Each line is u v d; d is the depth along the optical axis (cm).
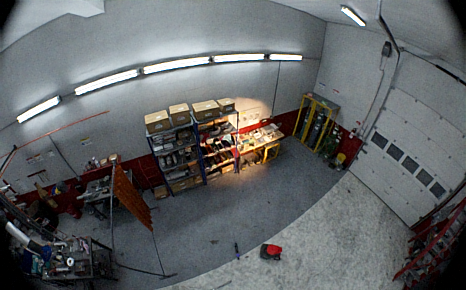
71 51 132.2
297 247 252.9
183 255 239.5
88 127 207.3
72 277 90.7
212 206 338.6
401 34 146.0
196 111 266.7
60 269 85.5
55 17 84.8
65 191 201.7
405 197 232.9
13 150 99.1
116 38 166.6
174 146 287.5
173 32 208.8
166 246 249.8
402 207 238.8
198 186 383.1
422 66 152.9
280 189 378.8
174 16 193.8
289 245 258.7
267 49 313.5
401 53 191.9
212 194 365.8
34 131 134.2
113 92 208.0
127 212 297.0
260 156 465.8
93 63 164.7
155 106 264.3
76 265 106.5
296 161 460.5
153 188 350.5
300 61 382.7
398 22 107.9
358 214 290.9
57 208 219.3
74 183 231.3
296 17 294.7
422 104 175.2
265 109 417.6
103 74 183.4
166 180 325.6
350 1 128.8
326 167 435.5
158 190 344.7
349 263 198.2
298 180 400.5
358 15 174.5
